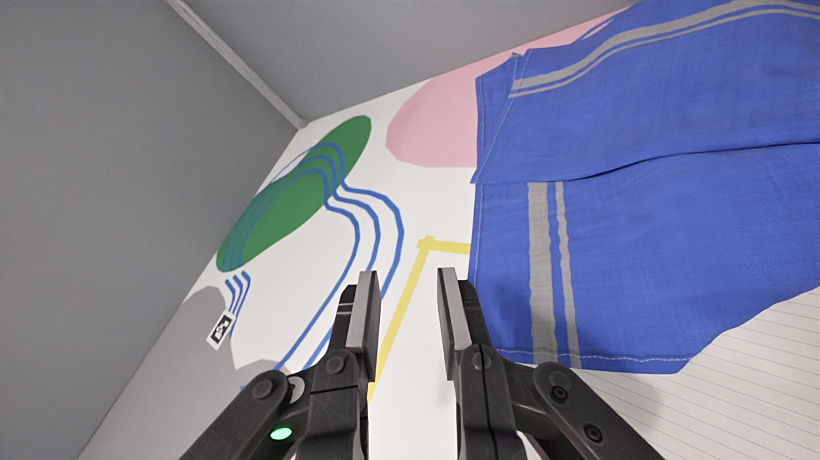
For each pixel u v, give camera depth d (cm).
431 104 45.5
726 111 18.3
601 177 23.5
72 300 49.5
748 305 14.6
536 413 7.2
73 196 48.6
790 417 13.0
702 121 18.7
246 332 41.7
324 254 40.8
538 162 27.6
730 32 20.9
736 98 18.3
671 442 14.6
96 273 51.4
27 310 45.9
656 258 18.4
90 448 50.7
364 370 8.8
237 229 65.6
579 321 19.4
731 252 15.7
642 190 20.0
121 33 51.4
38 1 44.3
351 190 45.8
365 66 53.4
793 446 12.6
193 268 62.5
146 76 54.3
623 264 19.6
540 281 22.2
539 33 37.9
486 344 8.7
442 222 31.2
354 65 54.1
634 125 21.6
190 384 43.0
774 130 15.8
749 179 16.0
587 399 6.8
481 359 7.6
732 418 13.9
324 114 71.0
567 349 18.9
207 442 6.5
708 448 13.9
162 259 58.3
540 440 7.8
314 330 33.8
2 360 44.4
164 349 54.5
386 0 41.6
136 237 55.1
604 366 17.4
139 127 54.2
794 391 13.3
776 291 14.3
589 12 34.0
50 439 48.8
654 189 19.2
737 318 14.7
